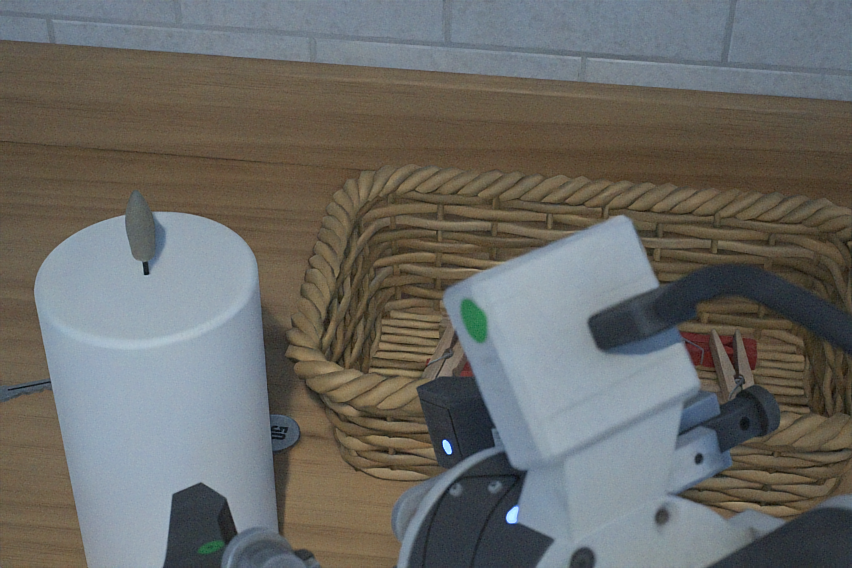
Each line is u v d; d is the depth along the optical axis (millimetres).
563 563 278
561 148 823
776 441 584
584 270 269
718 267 235
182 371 505
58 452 669
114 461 529
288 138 842
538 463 264
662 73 805
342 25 812
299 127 837
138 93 836
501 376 264
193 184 837
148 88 833
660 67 803
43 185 835
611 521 282
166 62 825
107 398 510
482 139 826
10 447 671
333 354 654
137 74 829
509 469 317
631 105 801
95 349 497
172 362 501
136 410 511
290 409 692
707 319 732
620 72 808
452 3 796
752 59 794
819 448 587
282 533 632
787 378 707
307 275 655
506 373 261
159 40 832
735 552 259
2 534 630
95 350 497
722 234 710
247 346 524
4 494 648
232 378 522
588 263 270
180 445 524
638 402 269
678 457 363
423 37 810
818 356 695
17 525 634
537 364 262
